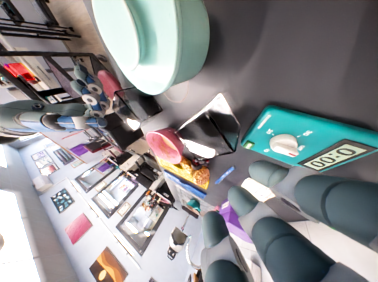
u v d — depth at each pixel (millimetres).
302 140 120
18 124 202
